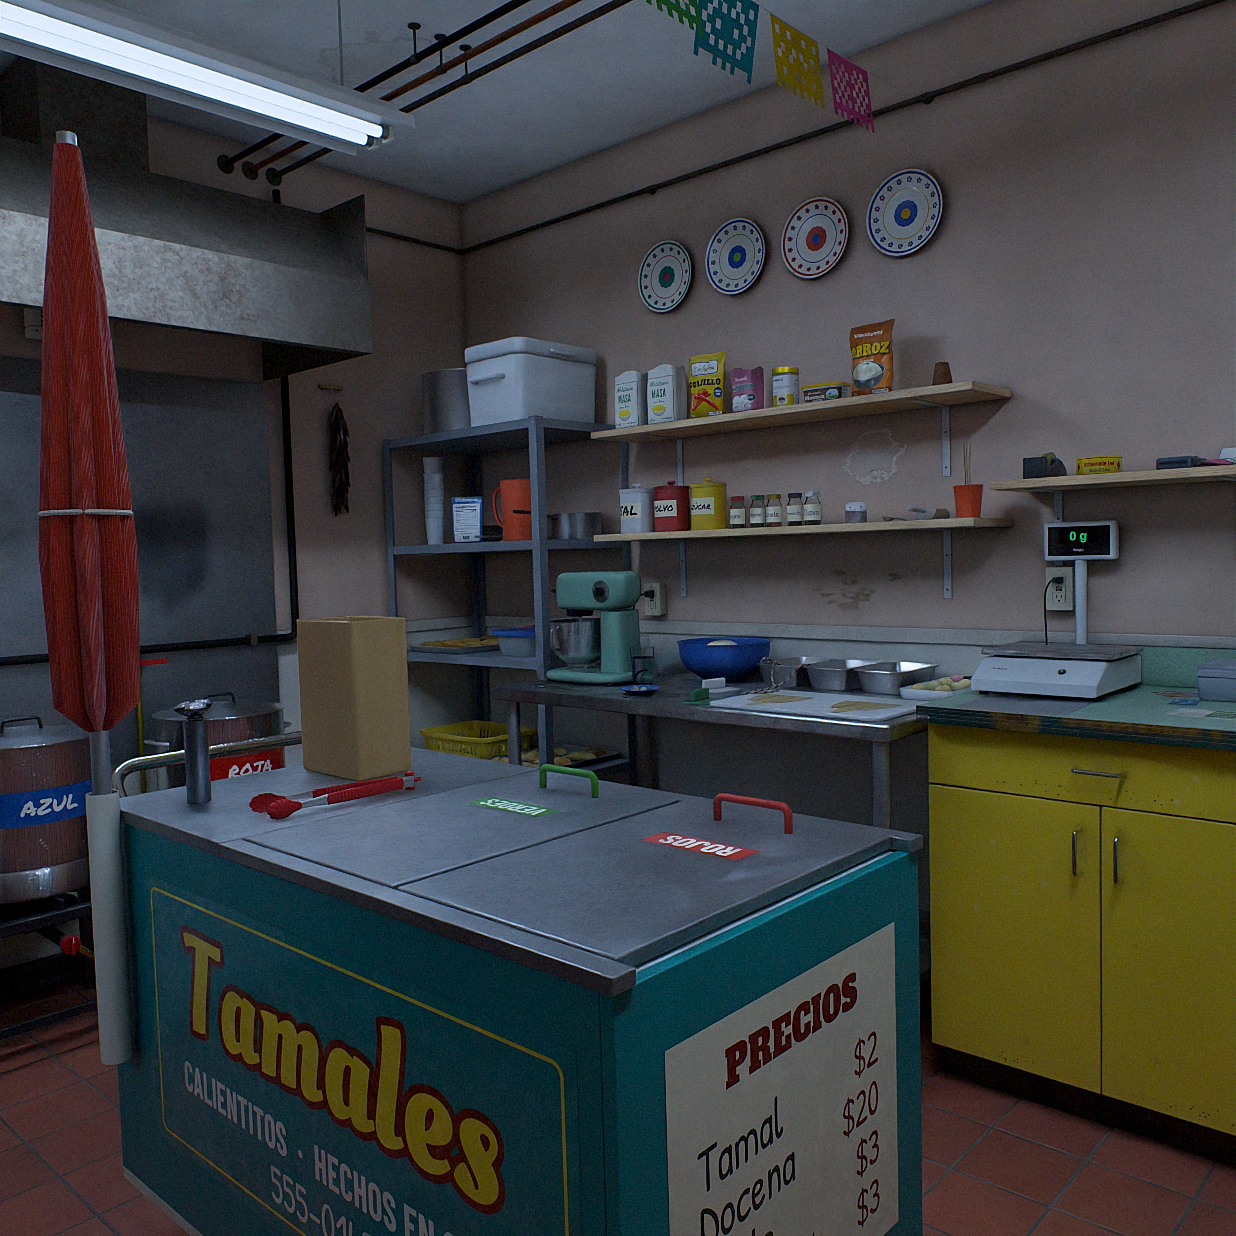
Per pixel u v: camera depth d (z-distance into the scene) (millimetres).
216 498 3617
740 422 3276
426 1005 1168
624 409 3604
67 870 2822
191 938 1552
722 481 3567
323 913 1302
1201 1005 2115
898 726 2421
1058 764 2279
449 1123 1152
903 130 3056
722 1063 1097
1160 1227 1973
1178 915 2134
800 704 2680
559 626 3377
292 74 2423
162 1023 1637
